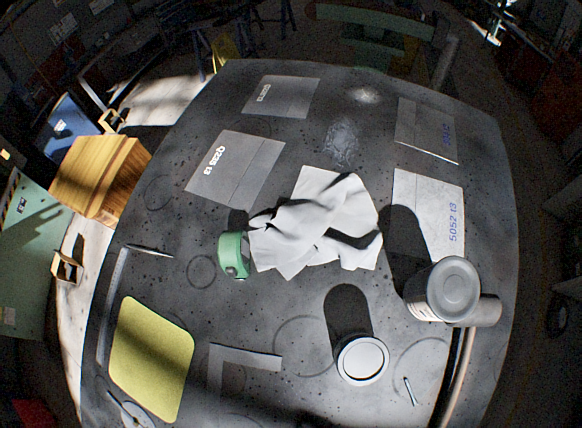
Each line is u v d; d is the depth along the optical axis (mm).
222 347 350
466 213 403
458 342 315
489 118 503
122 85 2014
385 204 425
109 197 982
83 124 1567
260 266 391
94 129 1746
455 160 449
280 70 611
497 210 397
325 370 328
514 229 376
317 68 603
